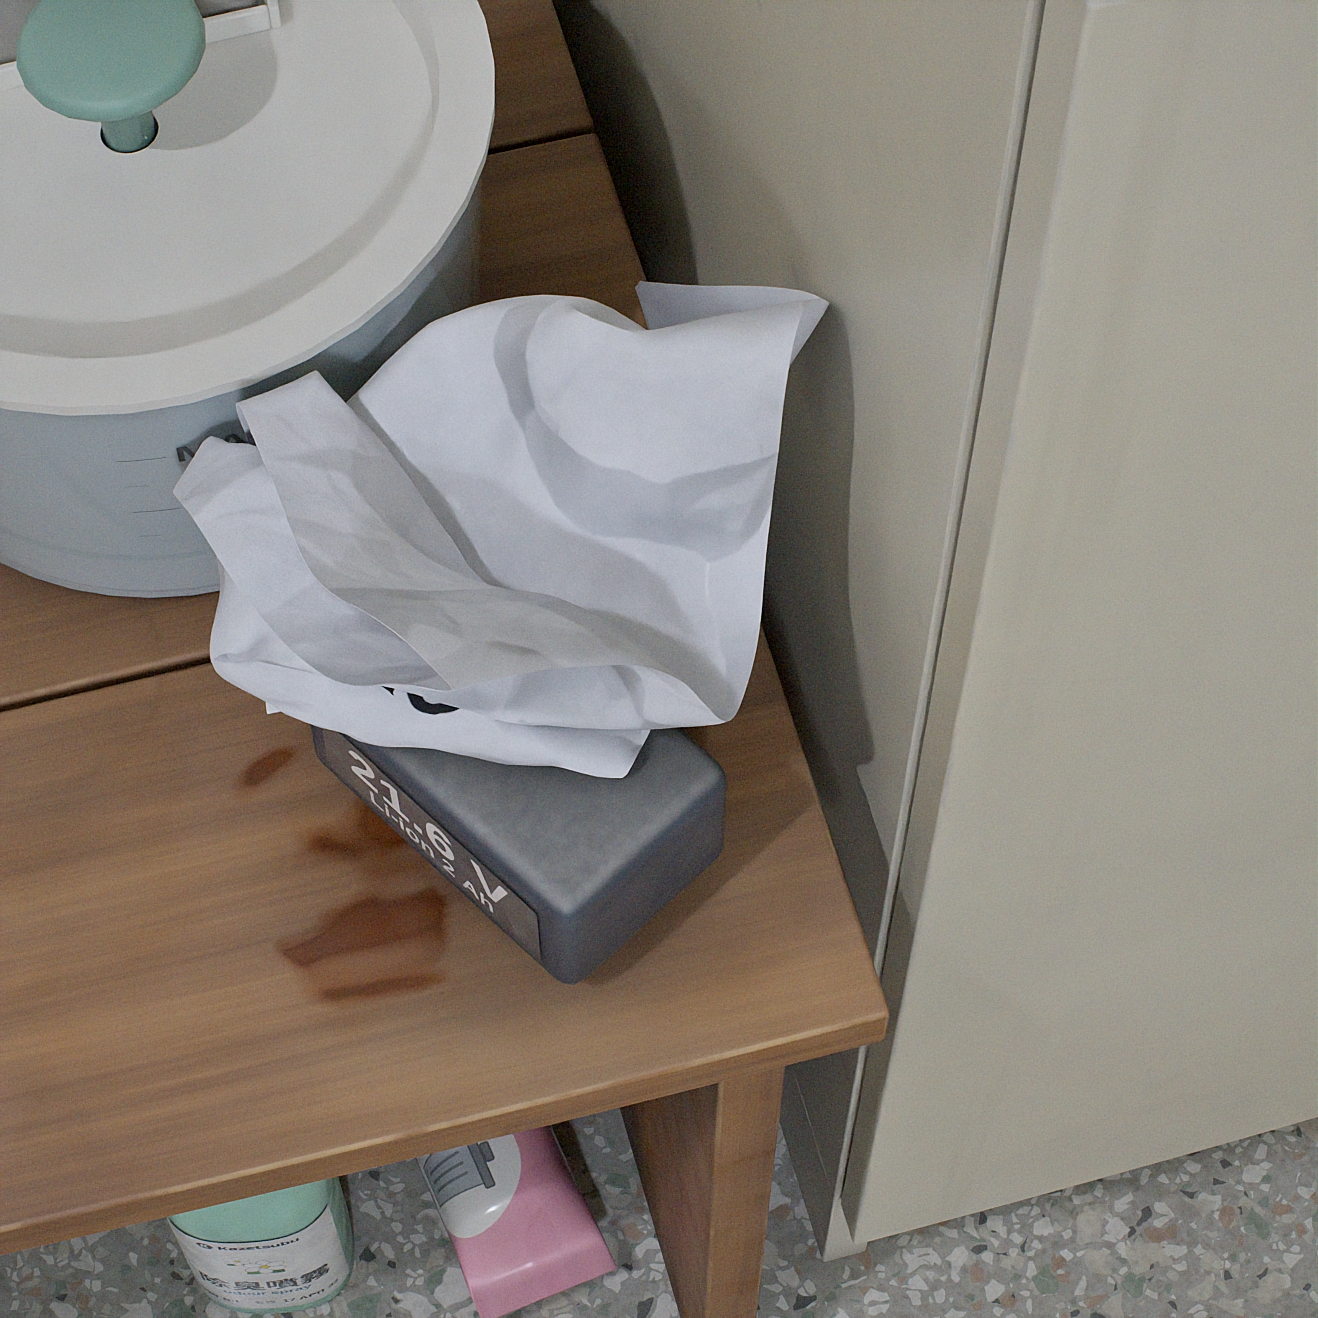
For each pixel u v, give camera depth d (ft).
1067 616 2.362
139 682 2.823
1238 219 1.932
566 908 2.498
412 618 2.316
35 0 2.739
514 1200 3.837
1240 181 1.894
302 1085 2.638
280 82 2.719
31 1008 2.670
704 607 2.565
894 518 2.502
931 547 2.396
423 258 2.571
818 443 2.736
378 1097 2.633
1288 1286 3.959
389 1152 2.642
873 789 2.869
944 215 2.108
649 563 2.551
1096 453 2.151
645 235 3.408
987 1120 3.413
